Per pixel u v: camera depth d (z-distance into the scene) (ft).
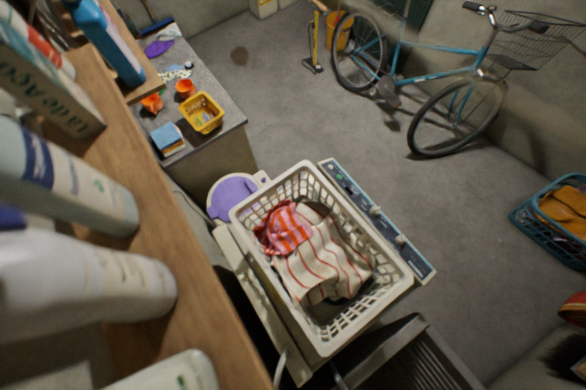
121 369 0.844
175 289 0.909
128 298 0.681
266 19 9.879
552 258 5.588
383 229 2.972
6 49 0.914
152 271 0.819
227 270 4.108
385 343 2.800
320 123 7.600
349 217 2.462
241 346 0.838
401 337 2.808
